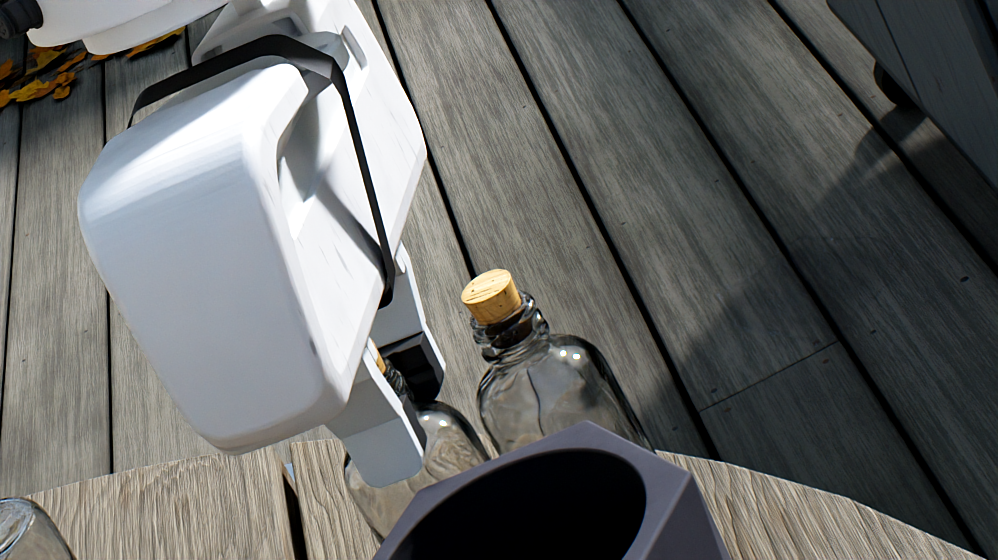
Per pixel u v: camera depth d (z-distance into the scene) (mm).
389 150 698
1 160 3604
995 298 1975
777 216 2289
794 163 2364
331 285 596
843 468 1881
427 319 2476
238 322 563
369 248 639
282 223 563
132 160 586
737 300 2193
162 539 833
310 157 634
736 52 2653
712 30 2736
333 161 643
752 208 2329
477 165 2743
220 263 562
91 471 2556
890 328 2021
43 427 2713
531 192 2611
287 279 559
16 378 2871
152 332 569
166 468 878
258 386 565
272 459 846
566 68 2852
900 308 2040
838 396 1973
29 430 2725
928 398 1903
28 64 3958
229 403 568
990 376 1884
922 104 2045
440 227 2650
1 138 3695
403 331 690
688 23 2787
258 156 564
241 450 576
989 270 2016
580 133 2676
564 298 2367
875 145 2309
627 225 2431
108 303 2958
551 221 2526
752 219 2309
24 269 3169
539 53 2932
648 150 2554
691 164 2475
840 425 1935
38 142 3590
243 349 564
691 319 2206
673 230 2373
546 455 619
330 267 602
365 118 690
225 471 854
